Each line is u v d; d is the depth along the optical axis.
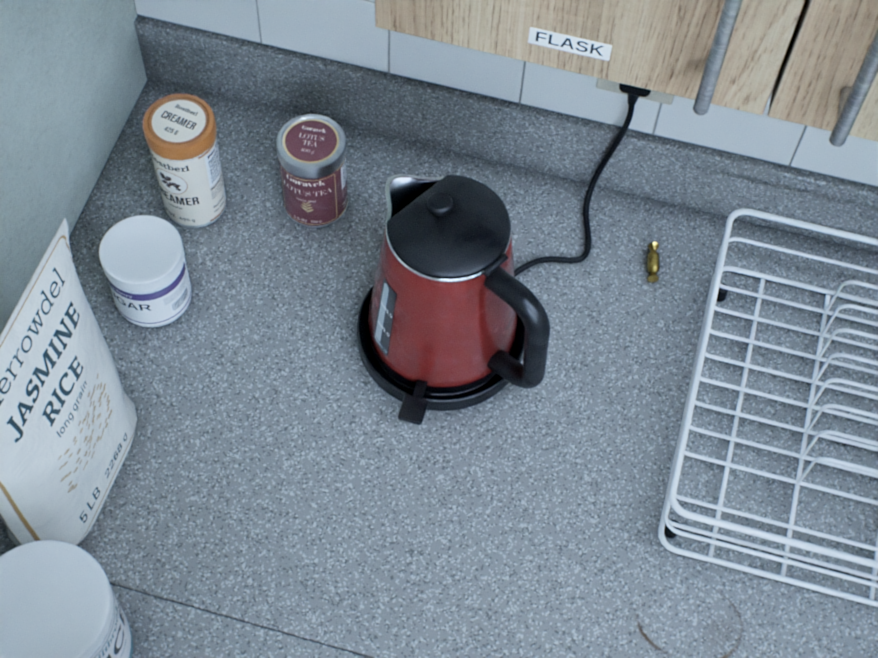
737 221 1.595
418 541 1.391
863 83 0.881
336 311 1.522
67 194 1.530
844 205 1.522
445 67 1.525
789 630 1.355
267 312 1.519
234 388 1.472
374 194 1.601
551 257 1.556
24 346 1.178
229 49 1.585
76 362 1.257
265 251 1.559
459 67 1.518
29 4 1.325
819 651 1.345
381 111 1.605
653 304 1.536
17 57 1.329
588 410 1.469
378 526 1.398
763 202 1.556
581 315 1.527
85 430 1.302
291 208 1.557
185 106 1.469
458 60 1.509
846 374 1.498
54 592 1.212
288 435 1.446
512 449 1.444
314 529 1.395
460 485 1.423
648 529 1.404
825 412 1.475
